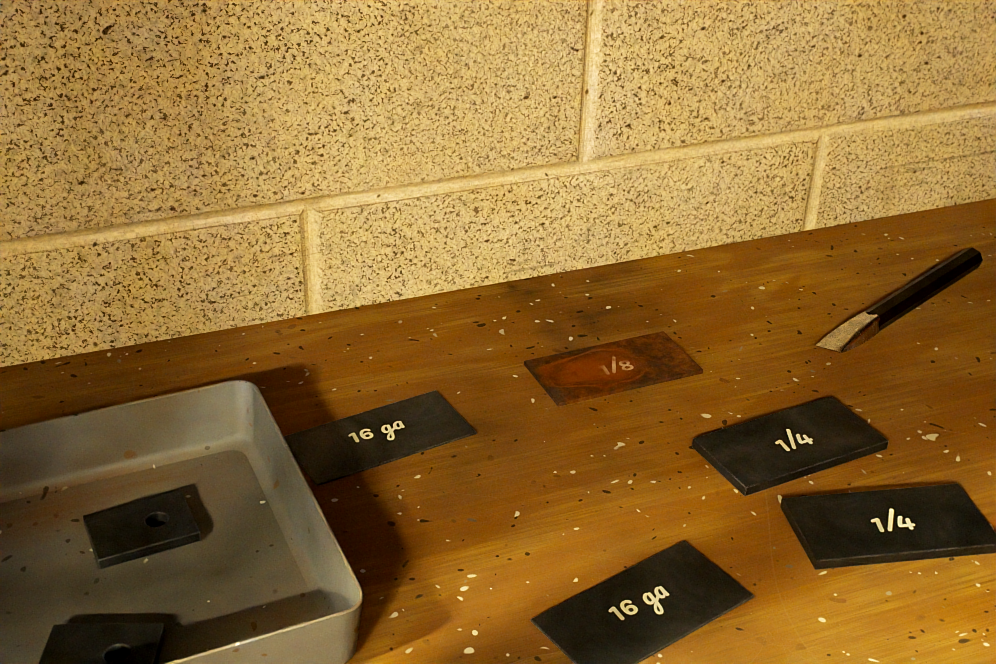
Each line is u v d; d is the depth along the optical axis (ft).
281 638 1.821
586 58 2.886
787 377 2.648
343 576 1.952
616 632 2.002
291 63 2.630
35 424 2.226
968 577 2.140
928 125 3.351
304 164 2.751
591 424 2.487
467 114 2.835
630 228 3.157
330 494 2.284
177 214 2.702
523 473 2.350
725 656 1.971
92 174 2.593
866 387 2.623
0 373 2.592
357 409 2.512
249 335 2.739
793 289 2.968
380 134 2.782
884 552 2.156
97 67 2.492
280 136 2.700
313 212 2.822
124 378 2.587
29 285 2.660
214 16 2.525
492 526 2.220
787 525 2.242
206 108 2.611
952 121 3.375
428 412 2.500
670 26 2.914
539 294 2.921
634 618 2.029
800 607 2.068
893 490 2.300
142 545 2.107
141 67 2.522
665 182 3.127
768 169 3.225
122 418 2.288
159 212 2.686
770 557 2.169
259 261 2.827
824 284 2.992
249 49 2.583
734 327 2.815
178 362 2.642
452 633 1.998
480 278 3.065
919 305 2.893
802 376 2.652
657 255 3.230
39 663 1.883
